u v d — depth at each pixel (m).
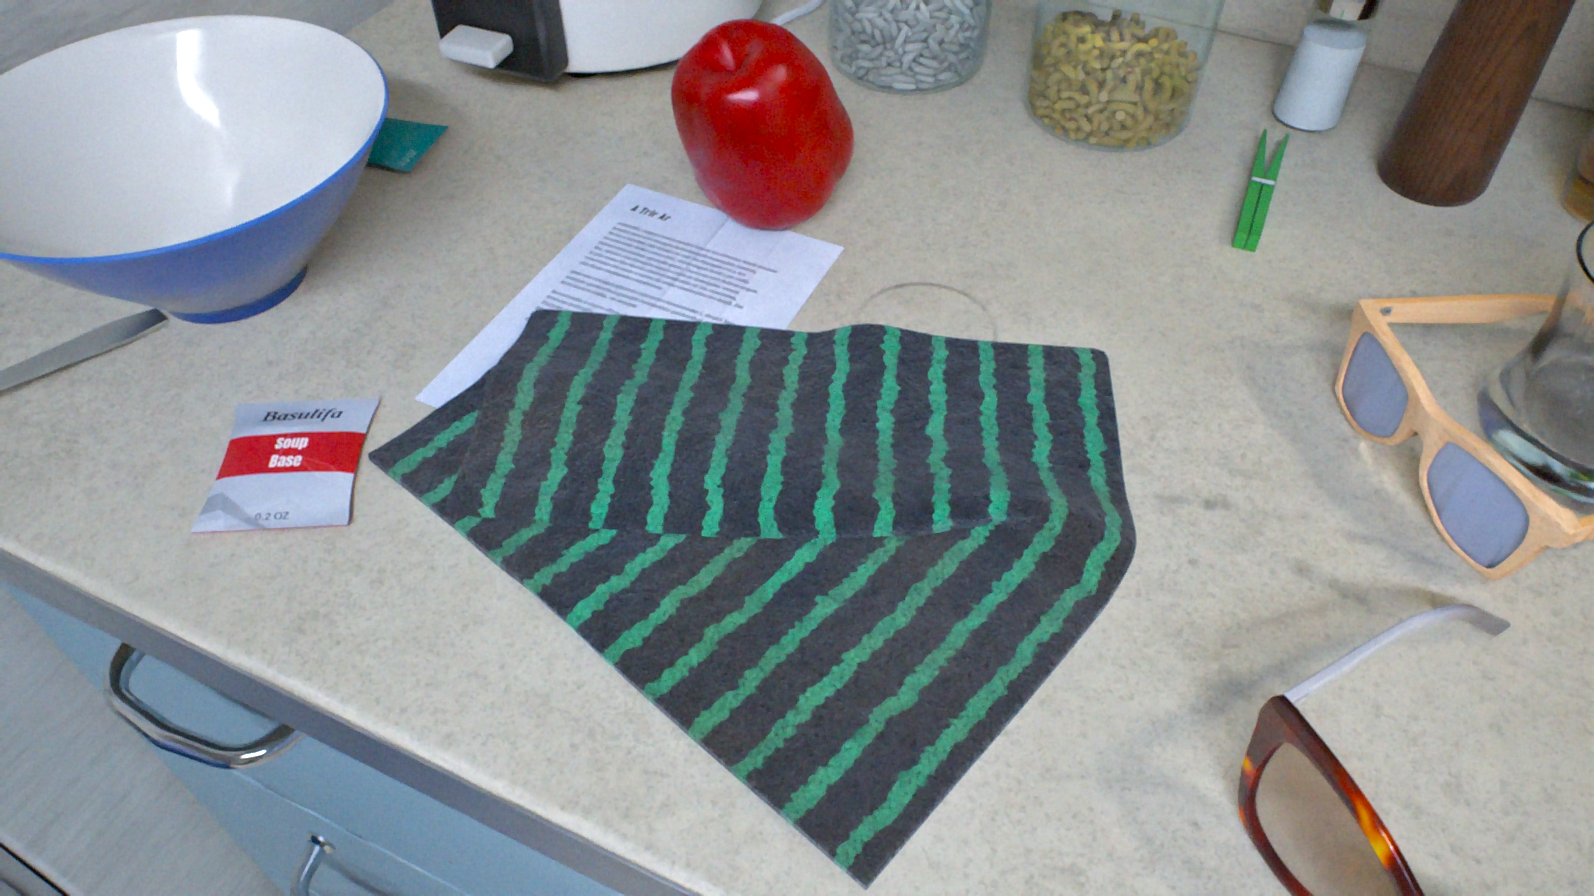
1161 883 0.351
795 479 0.434
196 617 0.415
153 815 0.806
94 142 0.530
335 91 0.535
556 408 0.464
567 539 0.435
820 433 0.468
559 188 0.595
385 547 0.437
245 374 0.501
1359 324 0.467
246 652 0.405
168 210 0.547
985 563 0.427
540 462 0.450
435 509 0.444
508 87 0.663
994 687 0.391
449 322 0.524
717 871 0.353
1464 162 0.566
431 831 0.567
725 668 0.397
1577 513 0.450
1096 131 0.606
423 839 0.586
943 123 0.638
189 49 0.544
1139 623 0.415
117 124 0.537
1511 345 0.516
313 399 0.491
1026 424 0.475
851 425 0.474
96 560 0.432
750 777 0.369
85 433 0.477
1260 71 0.678
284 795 0.664
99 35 0.530
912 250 0.561
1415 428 0.436
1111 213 0.582
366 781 0.555
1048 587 0.419
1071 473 0.455
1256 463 0.468
